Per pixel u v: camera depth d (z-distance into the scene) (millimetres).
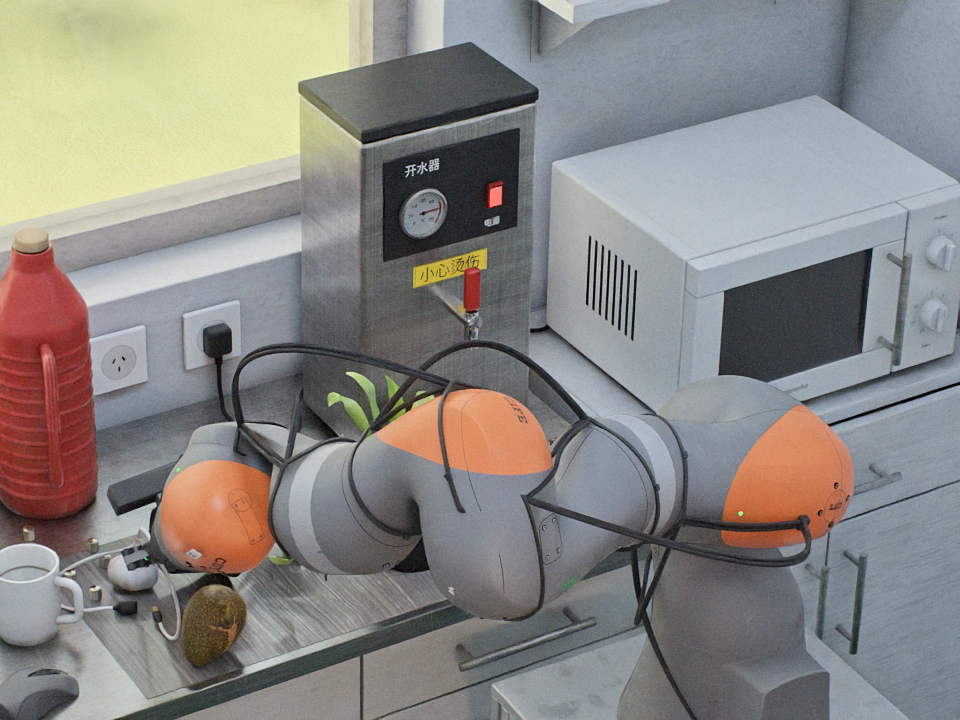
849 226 3704
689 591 3094
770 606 3098
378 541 2816
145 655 3299
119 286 3680
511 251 3628
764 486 2927
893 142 3923
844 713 3266
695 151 3884
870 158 3877
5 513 3554
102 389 3694
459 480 2693
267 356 3829
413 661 3466
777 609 3101
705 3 3963
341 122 3456
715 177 3816
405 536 2815
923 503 3978
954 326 3902
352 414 3412
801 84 4133
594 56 3899
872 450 3868
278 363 3844
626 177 3810
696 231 3677
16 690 3186
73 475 3523
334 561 2843
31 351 3414
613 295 3791
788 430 2969
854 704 3281
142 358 3706
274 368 3845
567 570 2755
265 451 2906
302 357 3862
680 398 3048
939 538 4032
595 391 3845
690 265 3605
